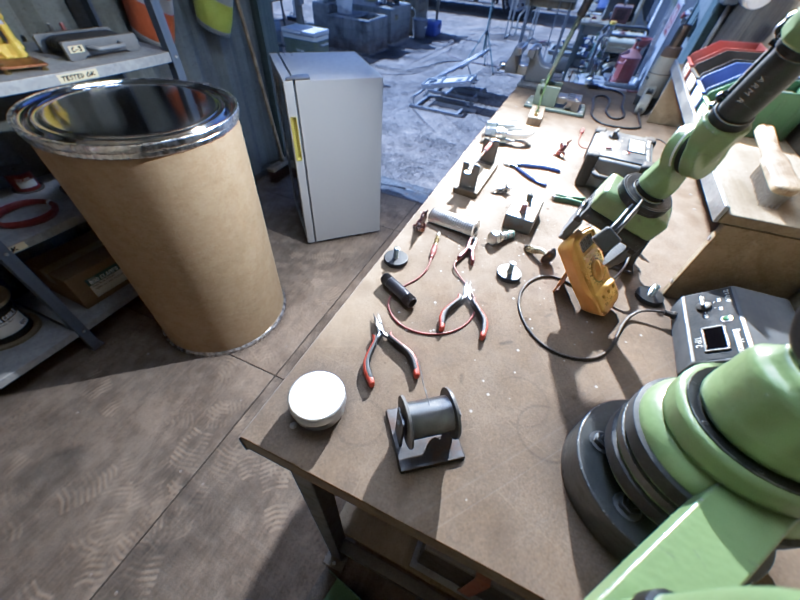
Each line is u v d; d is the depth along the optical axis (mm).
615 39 3357
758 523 259
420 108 3848
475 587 791
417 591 904
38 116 984
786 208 536
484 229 750
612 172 852
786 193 506
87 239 1606
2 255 1179
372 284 617
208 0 1783
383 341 534
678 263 706
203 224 1141
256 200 1340
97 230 1128
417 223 726
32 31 1383
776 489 251
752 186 581
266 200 2438
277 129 2603
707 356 484
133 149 913
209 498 1179
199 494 1185
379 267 648
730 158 655
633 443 324
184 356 1548
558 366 520
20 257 1553
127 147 906
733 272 567
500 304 600
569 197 840
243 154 1200
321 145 1739
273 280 1586
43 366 1482
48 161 966
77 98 1092
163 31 1379
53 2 1390
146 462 1245
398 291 581
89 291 1515
